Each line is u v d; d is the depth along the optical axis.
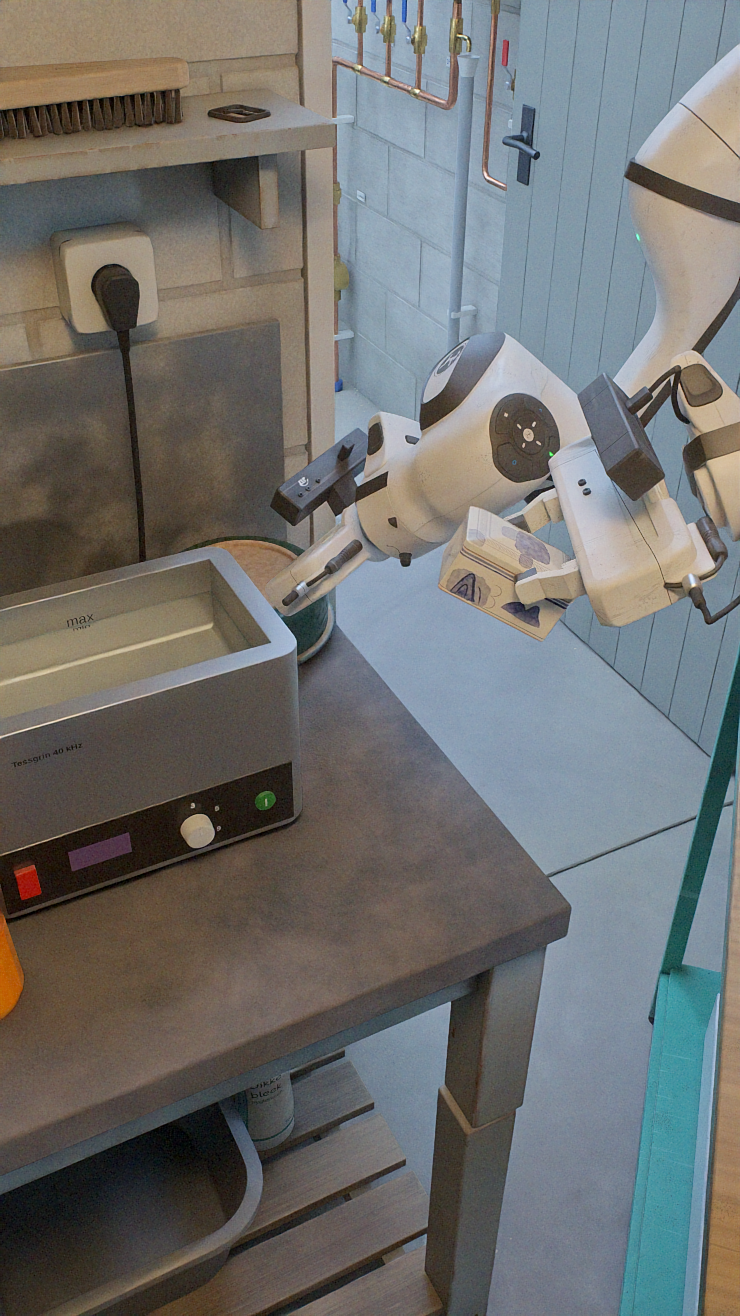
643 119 2.093
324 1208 1.657
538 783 2.358
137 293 1.074
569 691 2.595
